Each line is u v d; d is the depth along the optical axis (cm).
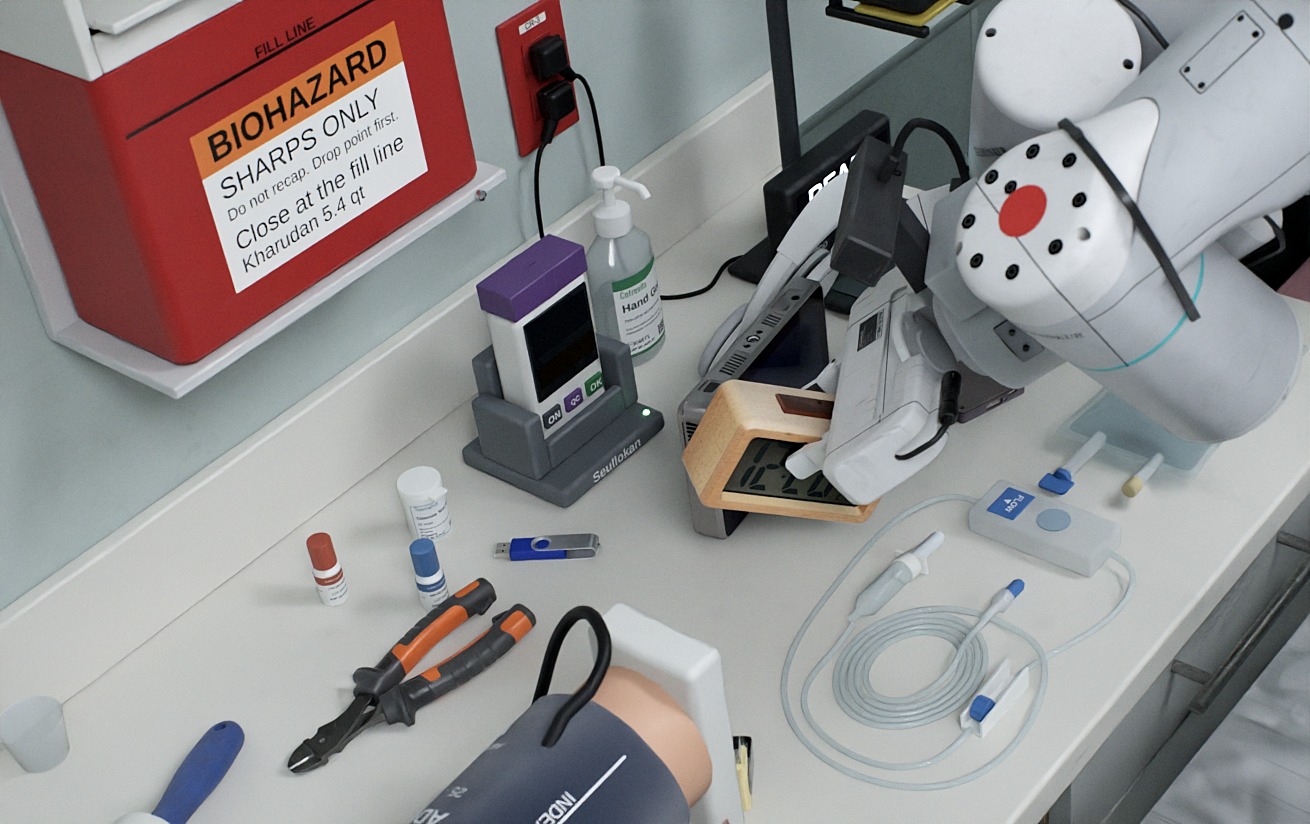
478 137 156.5
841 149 168.7
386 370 154.3
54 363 131.7
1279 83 97.9
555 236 148.8
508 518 150.4
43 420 132.4
